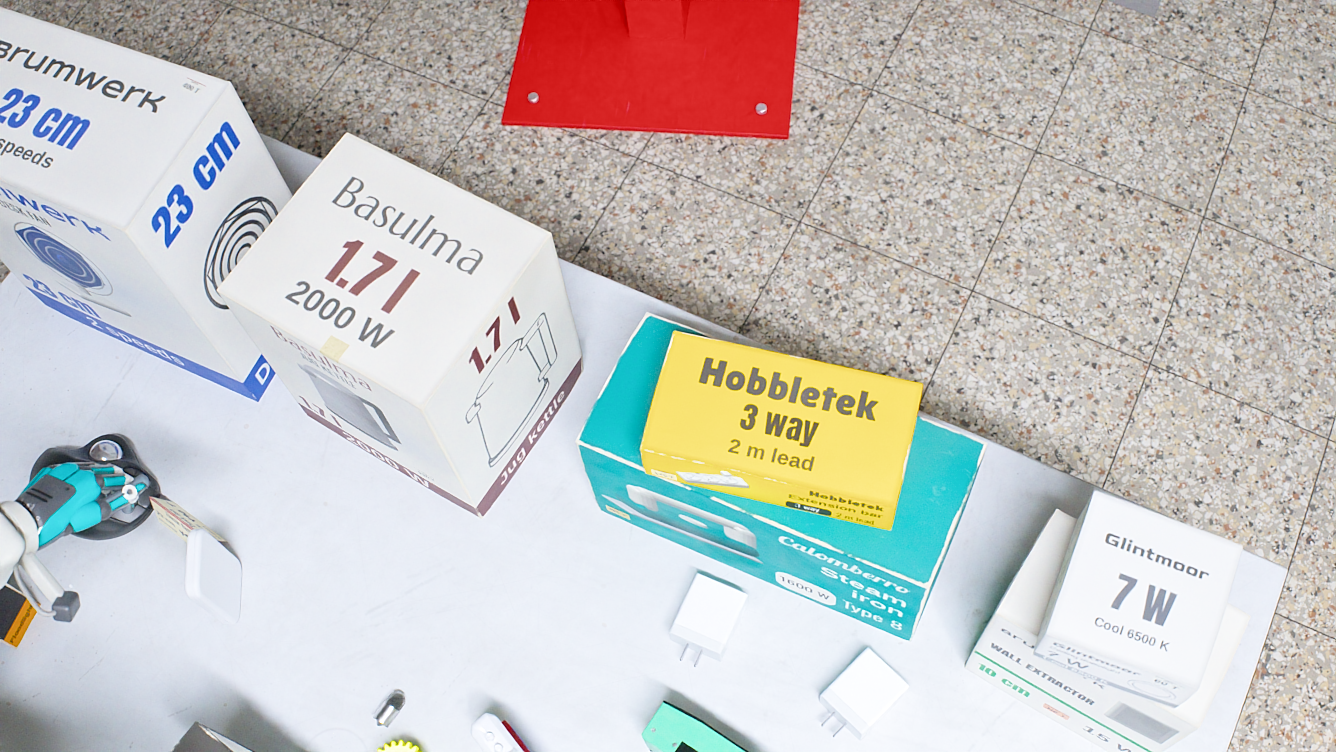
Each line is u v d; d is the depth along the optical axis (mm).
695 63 2303
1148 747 956
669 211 2183
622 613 1102
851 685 1034
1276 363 1985
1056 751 1024
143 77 1015
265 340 1039
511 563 1128
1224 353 1999
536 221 2192
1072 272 2081
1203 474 1913
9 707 1095
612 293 1241
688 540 1101
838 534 964
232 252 1089
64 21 2492
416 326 969
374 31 2408
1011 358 2021
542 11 2383
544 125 2272
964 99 2247
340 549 1144
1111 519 876
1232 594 1070
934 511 967
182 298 1046
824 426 951
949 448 988
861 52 2307
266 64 2393
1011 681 1015
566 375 1165
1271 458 1915
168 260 1010
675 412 964
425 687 1084
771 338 2064
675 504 1033
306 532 1153
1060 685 956
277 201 1127
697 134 2246
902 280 2095
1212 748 1014
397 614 1114
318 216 1019
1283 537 1859
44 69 1029
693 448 951
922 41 2310
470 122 2295
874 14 2345
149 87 1009
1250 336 2009
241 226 1088
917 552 953
